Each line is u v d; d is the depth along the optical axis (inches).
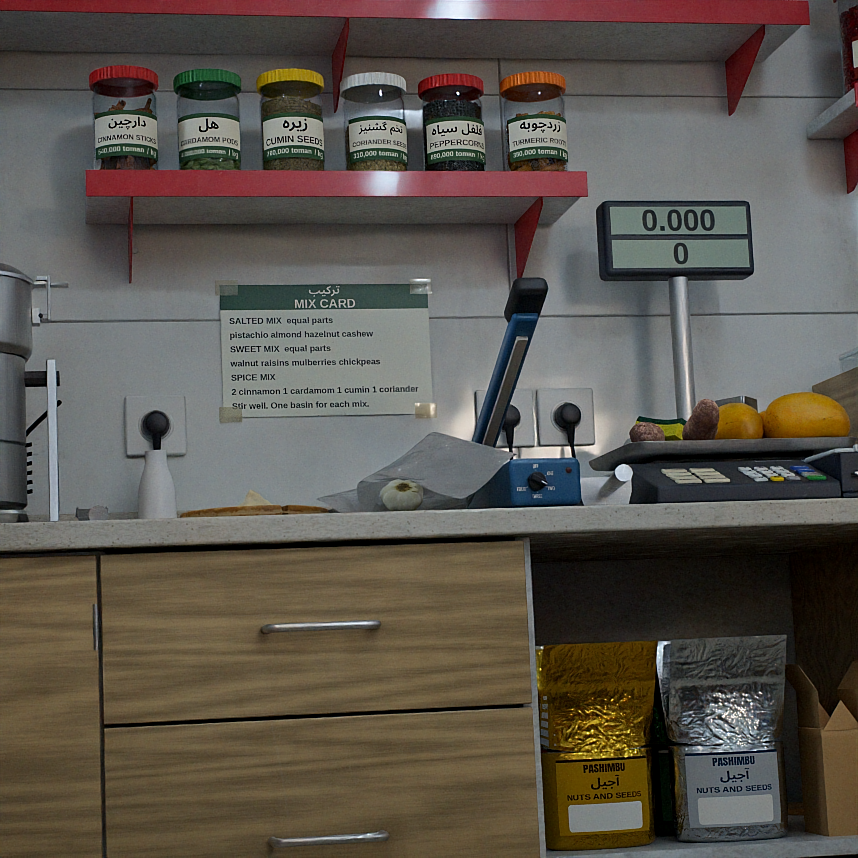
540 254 111.64
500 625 85.83
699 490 91.81
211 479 106.48
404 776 84.15
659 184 113.54
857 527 91.56
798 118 115.70
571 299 111.60
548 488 88.25
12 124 107.20
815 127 114.04
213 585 83.81
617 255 106.61
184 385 106.92
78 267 106.77
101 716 82.94
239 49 108.94
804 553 108.88
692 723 89.94
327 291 108.98
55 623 82.40
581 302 111.69
